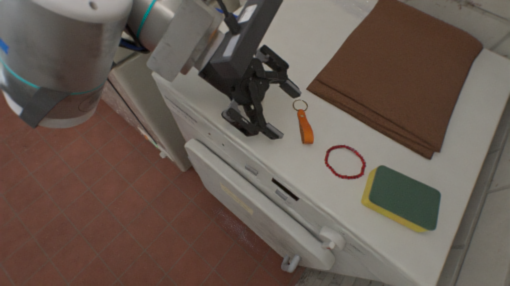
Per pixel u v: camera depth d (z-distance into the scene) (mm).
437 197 340
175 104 509
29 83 238
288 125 425
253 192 545
